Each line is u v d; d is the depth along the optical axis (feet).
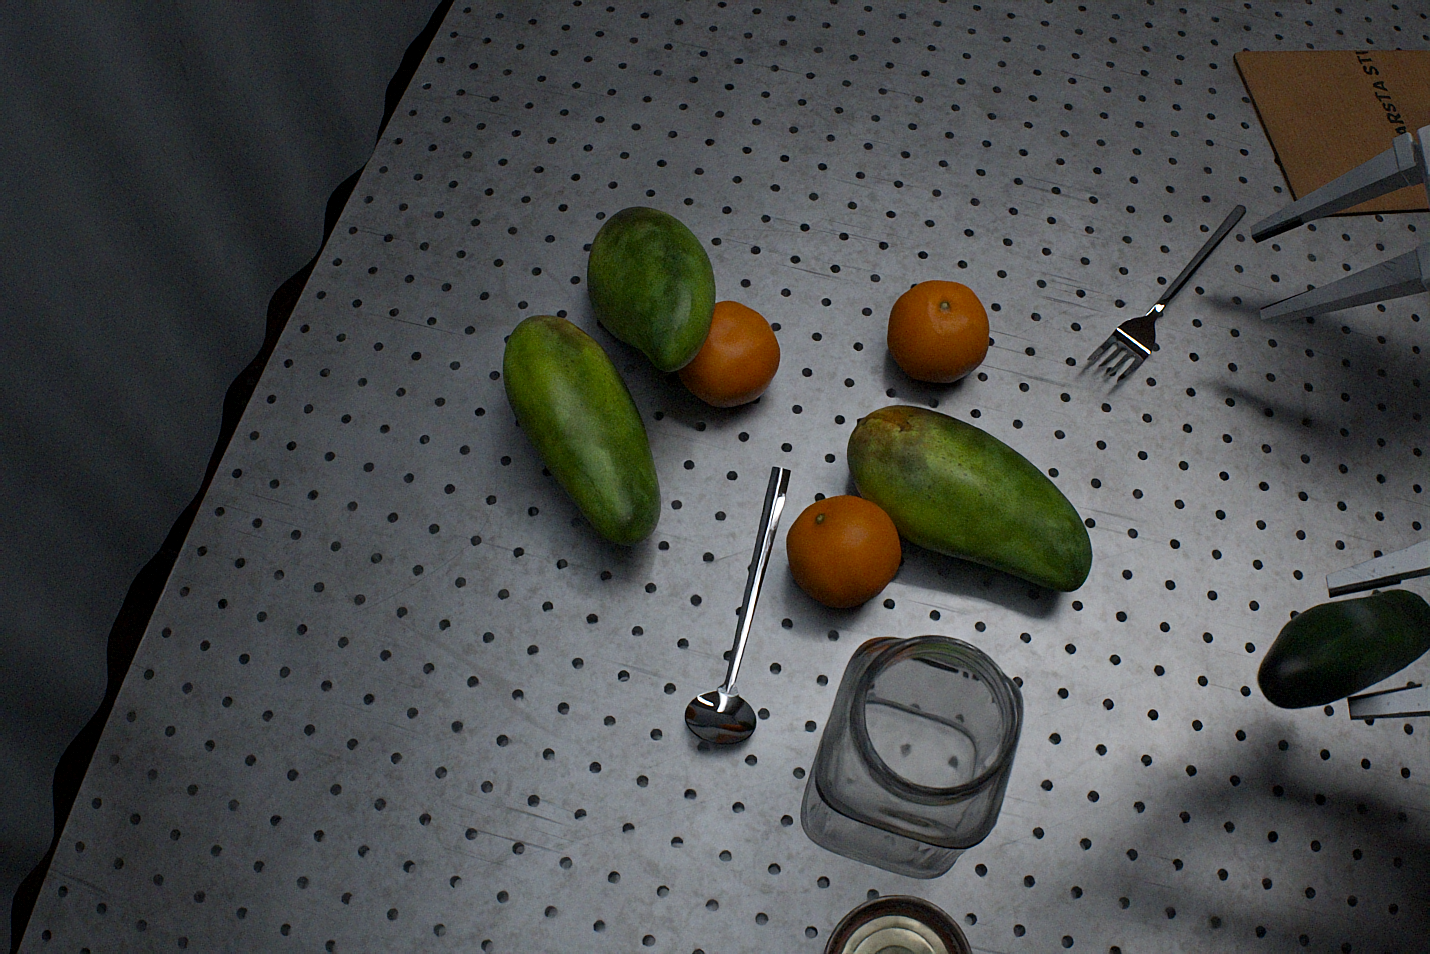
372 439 2.343
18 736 1.914
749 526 2.265
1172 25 2.846
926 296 2.288
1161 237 2.559
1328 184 2.202
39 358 1.746
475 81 2.748
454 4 2.862
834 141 2.666
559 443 2.112
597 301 2.315
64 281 1.766
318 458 2.325
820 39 2.804
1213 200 2.606
